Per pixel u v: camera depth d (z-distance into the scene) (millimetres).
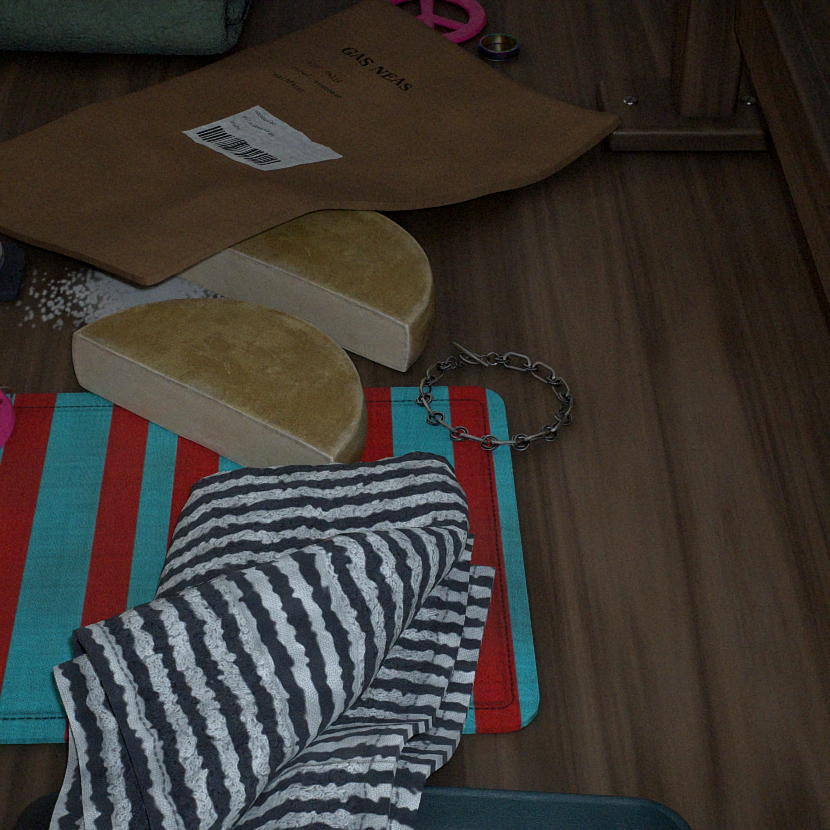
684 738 624
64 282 835
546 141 919
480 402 762
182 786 549
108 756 570
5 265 838
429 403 756
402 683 616
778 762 616
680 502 719
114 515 706
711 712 634
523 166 900
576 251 858
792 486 728
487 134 932
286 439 702
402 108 954
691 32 896
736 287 836
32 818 573
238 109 952
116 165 899
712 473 733
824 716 632
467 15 1048
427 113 950
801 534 705
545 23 1041
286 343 747
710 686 643
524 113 947
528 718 626
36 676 639
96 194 874
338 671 585
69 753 589
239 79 977
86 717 585
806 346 801
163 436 743
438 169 894
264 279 801
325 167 891
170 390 729
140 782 551
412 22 1020
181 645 582
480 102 960
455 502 657
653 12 1053
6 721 623
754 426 757
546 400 769
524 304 824
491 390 774
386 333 775
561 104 948
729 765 615
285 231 816
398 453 736
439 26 1037
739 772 613
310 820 547
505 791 578
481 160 907
